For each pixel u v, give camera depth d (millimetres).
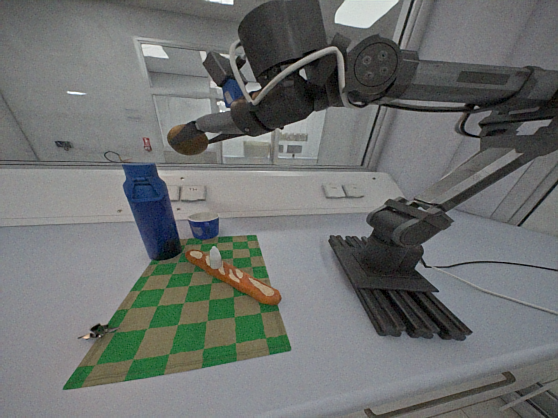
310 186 786
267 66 176
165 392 191
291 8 158
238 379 203
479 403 721
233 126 241
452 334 245
